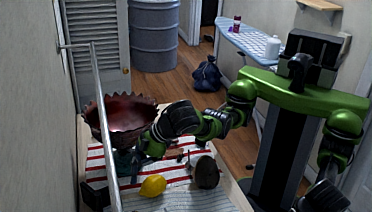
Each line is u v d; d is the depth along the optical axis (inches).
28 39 20.03
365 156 76.25
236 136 110.18
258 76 55.85
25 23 19.67
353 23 71.24
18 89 15.71
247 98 54.14
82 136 52.44
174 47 151.46
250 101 54.12
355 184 80.31
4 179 11.77
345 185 83.68
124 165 44.43
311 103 49.97
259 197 71.89
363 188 78.00
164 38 145.02
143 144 32.64
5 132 12.62
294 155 61.92
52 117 26.62
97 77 30.86
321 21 80.76
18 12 17.96
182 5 191.14
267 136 63.64
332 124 47.68
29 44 20.17
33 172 16.84
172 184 43.78
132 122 46.38
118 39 60.39
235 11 125.66
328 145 48.94
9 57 14.69
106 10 56.81
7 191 11.96
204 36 198.15
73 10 54.98
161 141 33.04
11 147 13.22
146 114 45.51
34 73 20.71
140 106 45.87
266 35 98.61
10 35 15.40
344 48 73.37
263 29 107.46
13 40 15.91
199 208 40.37
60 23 46.84
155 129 32.64
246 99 54.32
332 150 48.71
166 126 32.25
